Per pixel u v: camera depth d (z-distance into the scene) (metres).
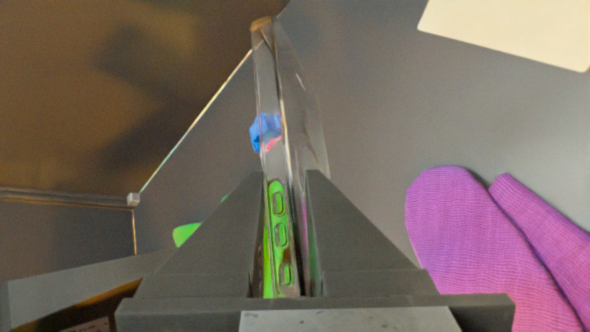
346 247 0.121
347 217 0.137
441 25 0.377
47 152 0.701
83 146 0.709
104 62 0.574
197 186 0.685
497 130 0.327
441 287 0.317
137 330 0.087
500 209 0.309
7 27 0.499
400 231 0.381
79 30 0.524
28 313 0.183
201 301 0.089
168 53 0.587
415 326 0.081
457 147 0.350
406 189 0.382
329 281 0.101
